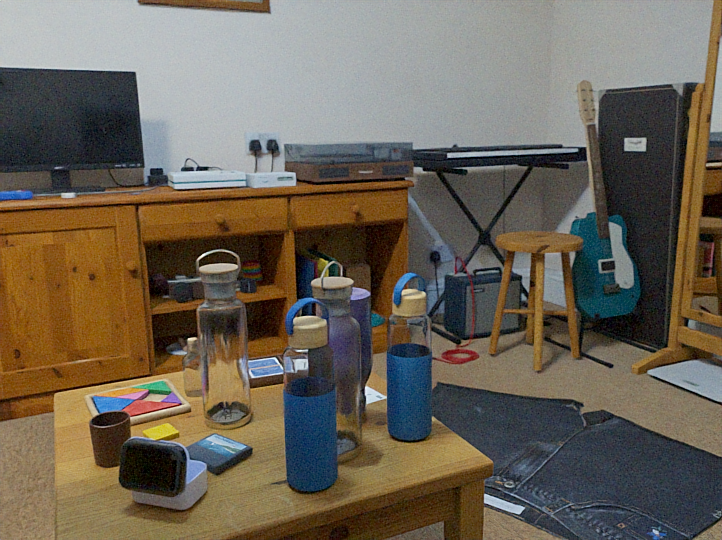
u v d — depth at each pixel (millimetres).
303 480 809
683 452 1792
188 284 2333
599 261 2555
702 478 1662
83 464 899
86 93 2178
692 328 2605
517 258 3348
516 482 1640
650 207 2537
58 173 2201
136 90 2247
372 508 814
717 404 2112
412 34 2857
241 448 906
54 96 2137
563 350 2629
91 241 2075
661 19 2615
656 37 2643
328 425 803
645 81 2711
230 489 828
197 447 912
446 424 1973
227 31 2523
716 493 1595
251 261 2648
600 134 2699
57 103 2145
